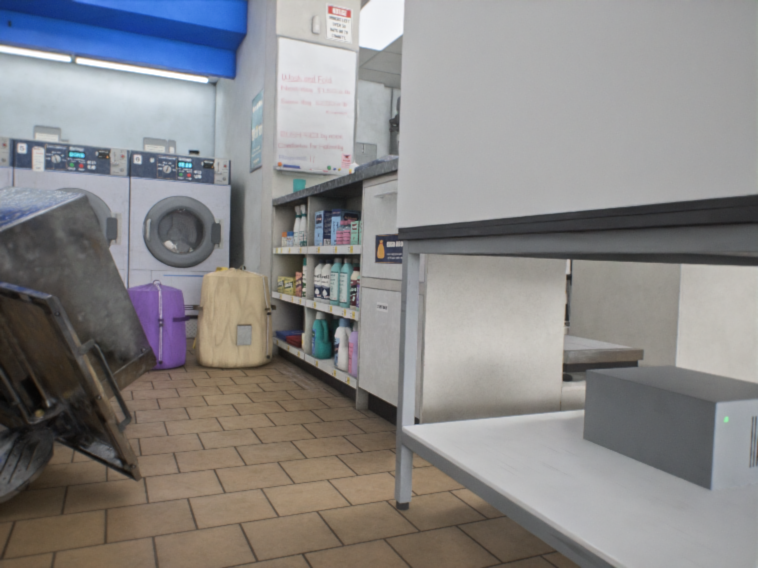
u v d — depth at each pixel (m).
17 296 1.456
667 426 1.274
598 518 1.030
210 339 3.500
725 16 0.719
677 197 0.778
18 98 5.737
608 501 1.107
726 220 0.720
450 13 1.336
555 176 1.000
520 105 1.092
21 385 1.789
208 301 3.512
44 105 5.831
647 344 2.766
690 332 2.655
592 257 1.804
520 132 1.091
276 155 4.030
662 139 0.801
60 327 1.380
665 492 1.161
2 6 4.631
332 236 3.090
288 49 4.030
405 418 1.573
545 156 1.025
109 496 1.611
